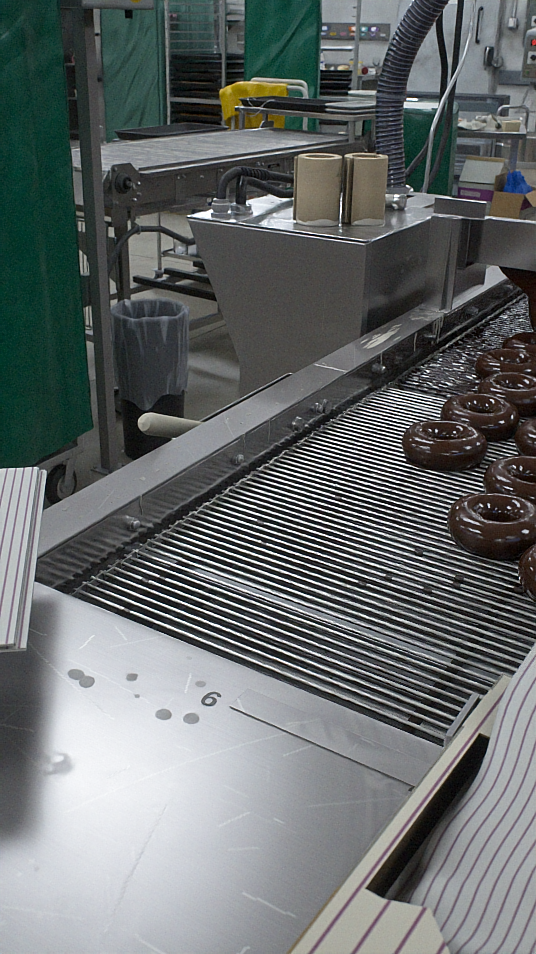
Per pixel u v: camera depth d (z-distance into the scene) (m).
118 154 3.528
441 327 1.395
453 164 5.467
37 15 2.267
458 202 1.338
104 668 0.442
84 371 2.707
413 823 0.268
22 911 0.321
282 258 1.362
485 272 1.529
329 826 0.357
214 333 4.458
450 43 8.921
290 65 6.235
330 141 4.002
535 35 7.129
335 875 0.337
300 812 0.363
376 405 1.180
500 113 7.864
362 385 1.202
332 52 9.670
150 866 0.339
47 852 0.344
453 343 1.420
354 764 0.387
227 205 1.404
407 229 1.387
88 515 0.808
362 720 0.412
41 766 0.383
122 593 0.859
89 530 0.795
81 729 0.404
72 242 2.545
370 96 6.938
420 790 0.279
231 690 0.429
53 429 2.664
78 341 2.659
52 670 0.440
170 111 7.058
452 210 1.347
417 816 0.270
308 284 1.355
